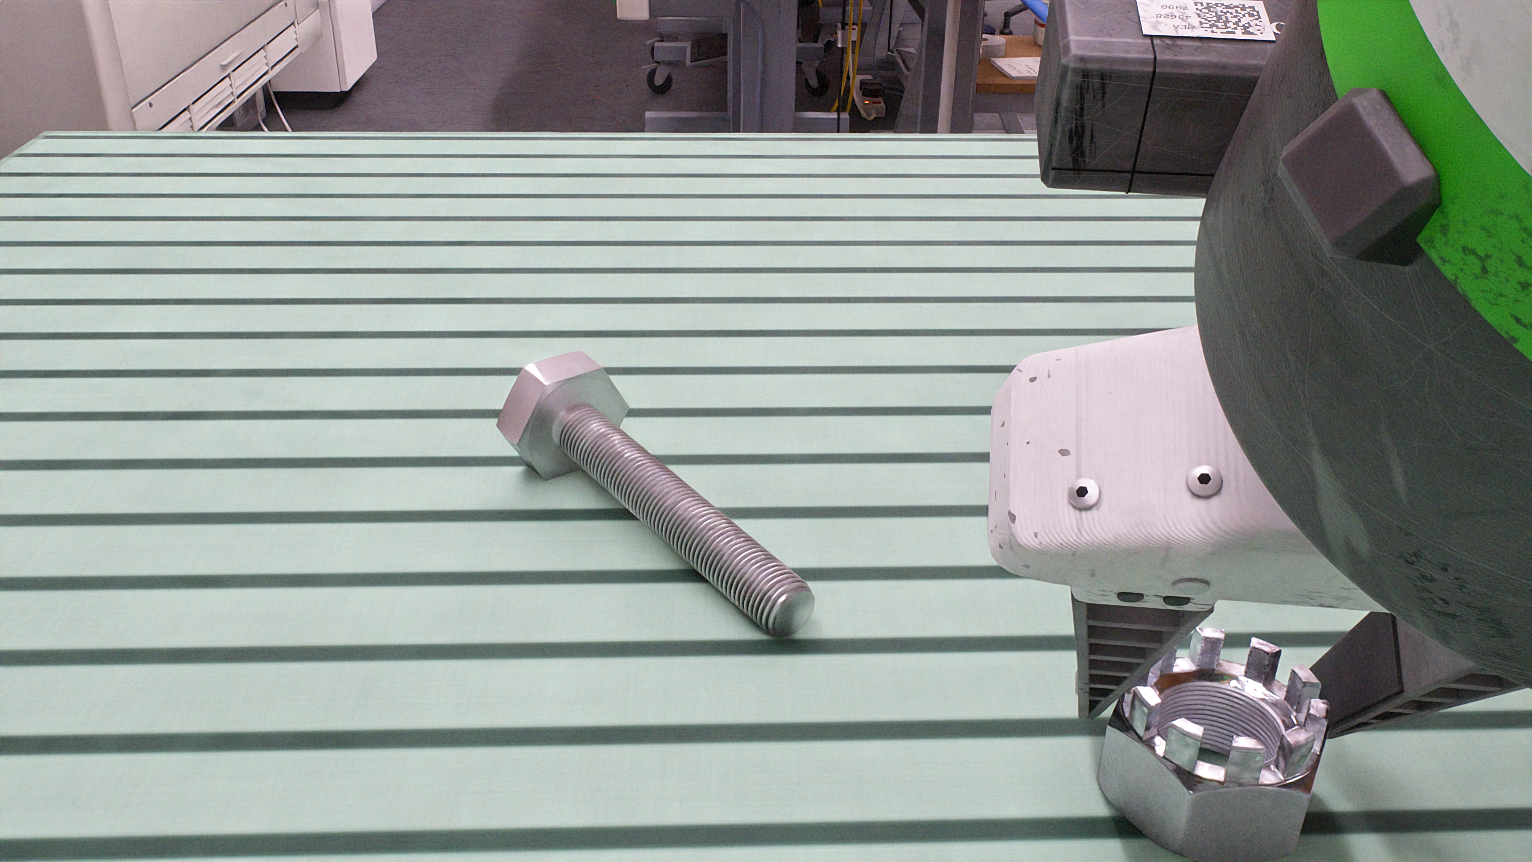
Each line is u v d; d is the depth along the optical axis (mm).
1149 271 627
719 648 373
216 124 2603
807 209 696
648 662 367
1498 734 347
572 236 656
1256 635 382
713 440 477
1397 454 131
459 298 586
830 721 347
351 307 576
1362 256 111
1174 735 298
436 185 720
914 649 374
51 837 308
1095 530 202
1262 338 146
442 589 395
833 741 340
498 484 449
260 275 606
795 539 422
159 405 494
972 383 521
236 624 379
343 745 336
